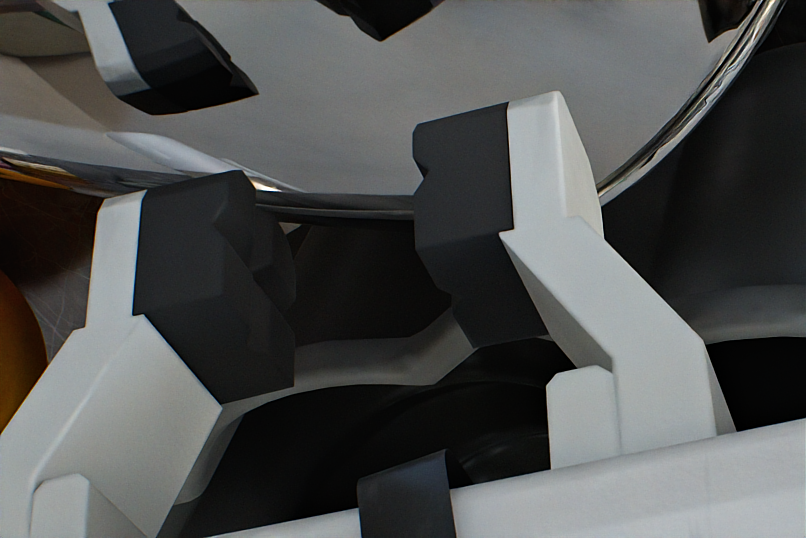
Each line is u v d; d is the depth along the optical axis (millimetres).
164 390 165
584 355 157
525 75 187
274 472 383
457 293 163
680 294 245
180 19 159
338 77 174
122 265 163
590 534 126
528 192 157
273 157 184
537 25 181
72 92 165
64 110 168
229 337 165
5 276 387
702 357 142
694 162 269
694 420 139
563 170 158
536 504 129
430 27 174
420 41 175
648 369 142
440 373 248
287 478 386
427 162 161
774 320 230
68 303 411
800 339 346
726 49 204
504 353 395
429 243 156
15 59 159
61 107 167
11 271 404
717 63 204
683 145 275
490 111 163
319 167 189
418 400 412
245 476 374
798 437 128
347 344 253
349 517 133
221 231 165
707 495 126
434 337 244
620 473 130
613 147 206
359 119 182
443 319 244
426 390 404
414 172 196
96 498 149
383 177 195
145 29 159
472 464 429
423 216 158
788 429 129
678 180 268
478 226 156
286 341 174
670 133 208
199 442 172
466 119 163
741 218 252
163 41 161
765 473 126
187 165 183
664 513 126
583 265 150
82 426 155
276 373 171
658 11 191
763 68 282
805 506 124
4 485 150
